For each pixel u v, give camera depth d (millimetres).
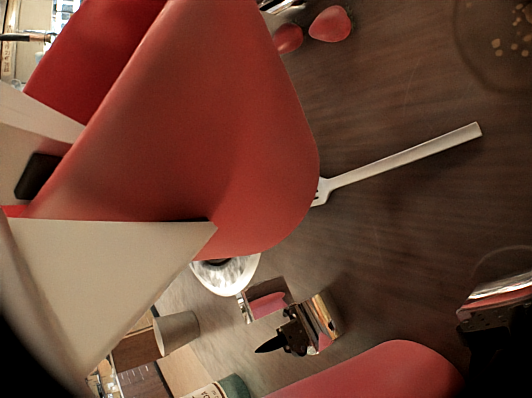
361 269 185
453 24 127
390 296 167
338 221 200
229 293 358
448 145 131
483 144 122
